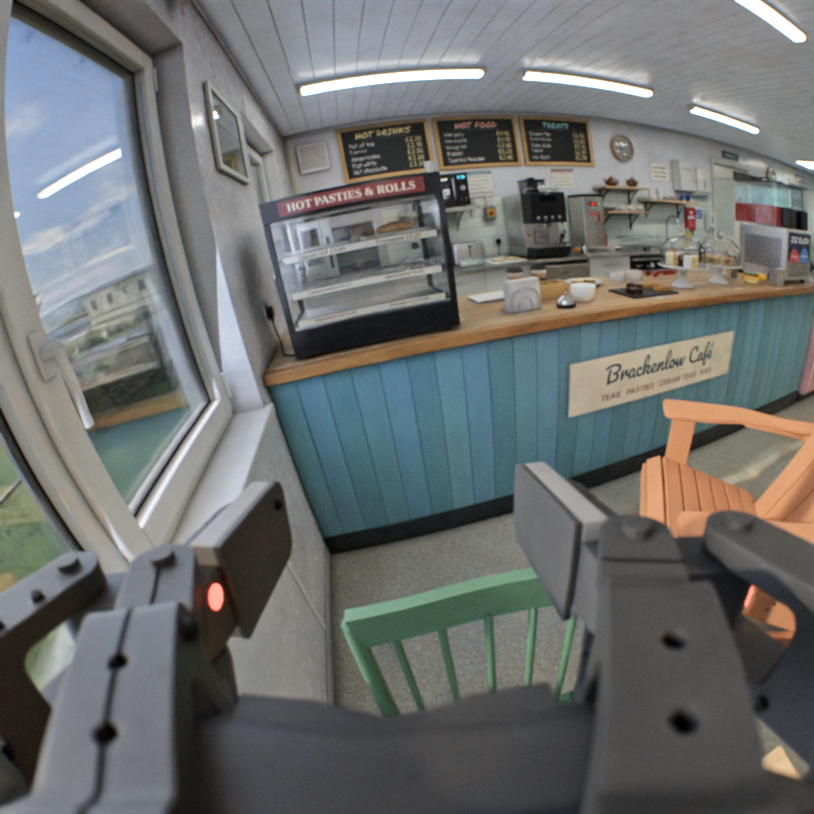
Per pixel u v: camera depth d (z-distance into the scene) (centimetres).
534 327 130.7
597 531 5.9
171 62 68.0
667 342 146.7
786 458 148.6
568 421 155.1
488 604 45.6
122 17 42.2
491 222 327.6
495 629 119.2
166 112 75.3
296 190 290.9
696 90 168.7
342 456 144.9
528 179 279.6
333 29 115.7
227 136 109.8
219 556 5.9
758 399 176.9
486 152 297.2
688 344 147.8
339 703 100.8
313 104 208.9
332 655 118.0
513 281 138.2
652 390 154.9
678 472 116.5
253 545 7.3
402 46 143.2
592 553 5.5
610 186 301.1
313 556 136.7
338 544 163.5
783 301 149.3
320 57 141.4
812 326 163.3
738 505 102.5
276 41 114.7
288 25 103.8
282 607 89.5
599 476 172.2
